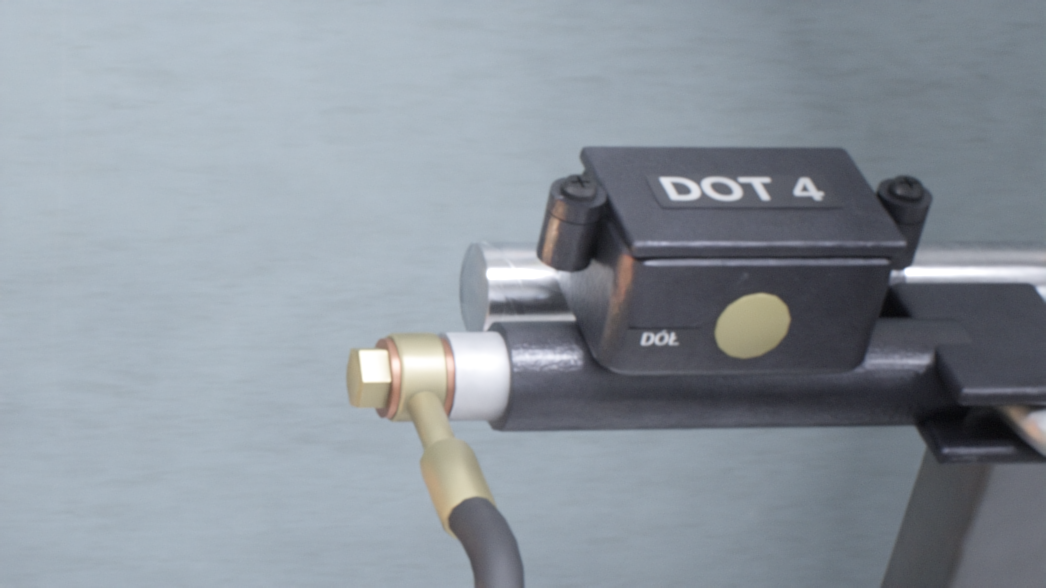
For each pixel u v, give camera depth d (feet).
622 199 2.050
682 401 2.124
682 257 2.025
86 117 2.916
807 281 2.050
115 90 2.904
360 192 3.023
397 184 3.026
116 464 3.170
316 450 3.207
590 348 2.093
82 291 3.034
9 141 2.917
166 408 3.139
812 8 2.990
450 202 3.050
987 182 3.155
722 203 2.059
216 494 3.218
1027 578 2.435
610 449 3.278
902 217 2.090
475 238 3.081
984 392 2.125
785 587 3.444
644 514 3.341
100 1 2.844
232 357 3.115
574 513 3.322
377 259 3.075
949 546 2.422
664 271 2.024
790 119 3.064
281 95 2.940
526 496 3.296
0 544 3.206
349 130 2.978
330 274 3.076
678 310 2.045
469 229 3.073
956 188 3.153
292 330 3.109
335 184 3.012
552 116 3.011
